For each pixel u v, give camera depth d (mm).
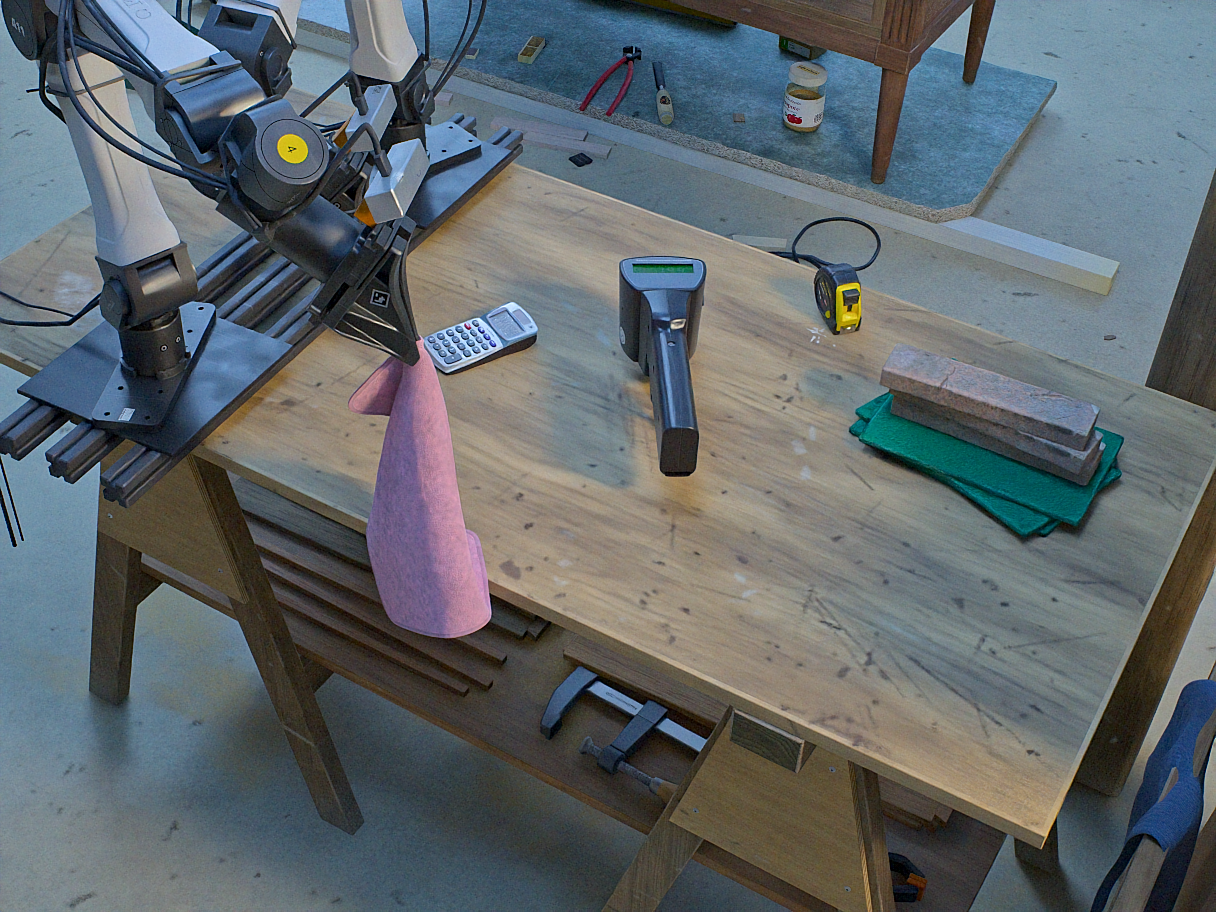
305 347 1727
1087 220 3274
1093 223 3266
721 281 1852
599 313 1797
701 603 1473
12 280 1802
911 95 3489
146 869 2049
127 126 1468
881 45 3010
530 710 1925
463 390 1688
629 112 3386
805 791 1526
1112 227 3258
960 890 1760
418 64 1836
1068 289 3088
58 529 2499
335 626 2000
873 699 1396
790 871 1612
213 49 1296
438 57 3533
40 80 1432
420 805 2141
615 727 1911
